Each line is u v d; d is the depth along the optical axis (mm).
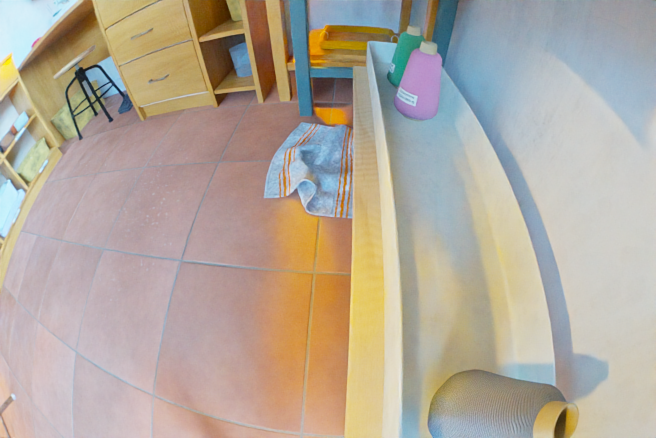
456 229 347
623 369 108
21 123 462
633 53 72
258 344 446
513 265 287
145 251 548
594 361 162
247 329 461
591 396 142
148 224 593
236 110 869
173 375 395
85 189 686
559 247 277
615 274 161
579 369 185
